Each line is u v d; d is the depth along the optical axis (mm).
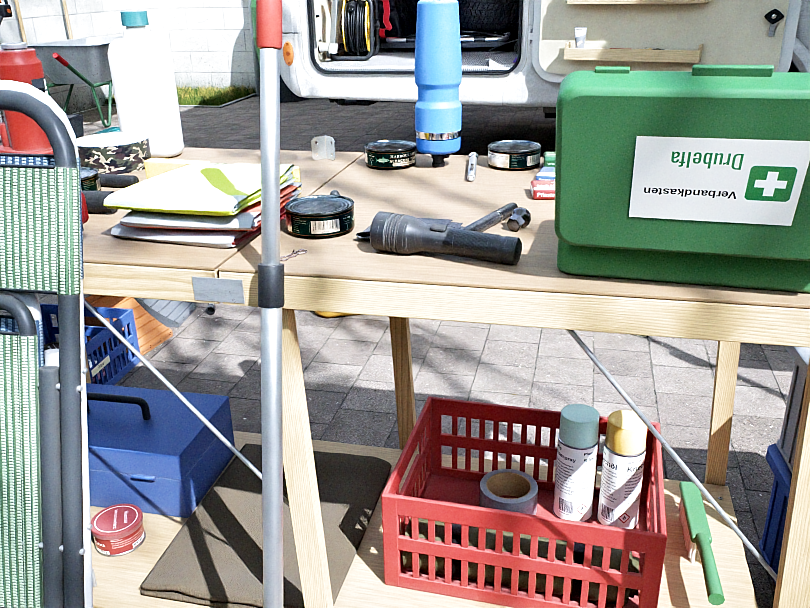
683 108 621
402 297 809
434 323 2544
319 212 928
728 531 1306
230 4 7434
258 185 959
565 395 2092
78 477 871
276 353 825
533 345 2377
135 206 899
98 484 1382
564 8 3380
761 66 606
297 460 955
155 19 7661
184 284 864
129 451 1337
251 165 1039
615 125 647
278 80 776
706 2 3071
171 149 1361
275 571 873
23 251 852
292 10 3746
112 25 7273
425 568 1194
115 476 1366
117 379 2214
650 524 1267
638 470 1254
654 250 729
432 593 1190
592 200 706
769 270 739
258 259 867
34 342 864
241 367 2286
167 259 874
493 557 1131
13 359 872
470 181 1169
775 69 3085
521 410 1359
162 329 2479
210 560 1242
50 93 6505
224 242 897
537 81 3608
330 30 4162
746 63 3125
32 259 850
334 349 2382
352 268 834
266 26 757
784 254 695
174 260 870
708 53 3177
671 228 705
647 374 2191
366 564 1252
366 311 825
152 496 1366
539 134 5467
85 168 1169
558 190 708
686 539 1271
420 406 2056
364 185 1163
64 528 875
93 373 2094
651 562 1063
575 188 701
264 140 783
